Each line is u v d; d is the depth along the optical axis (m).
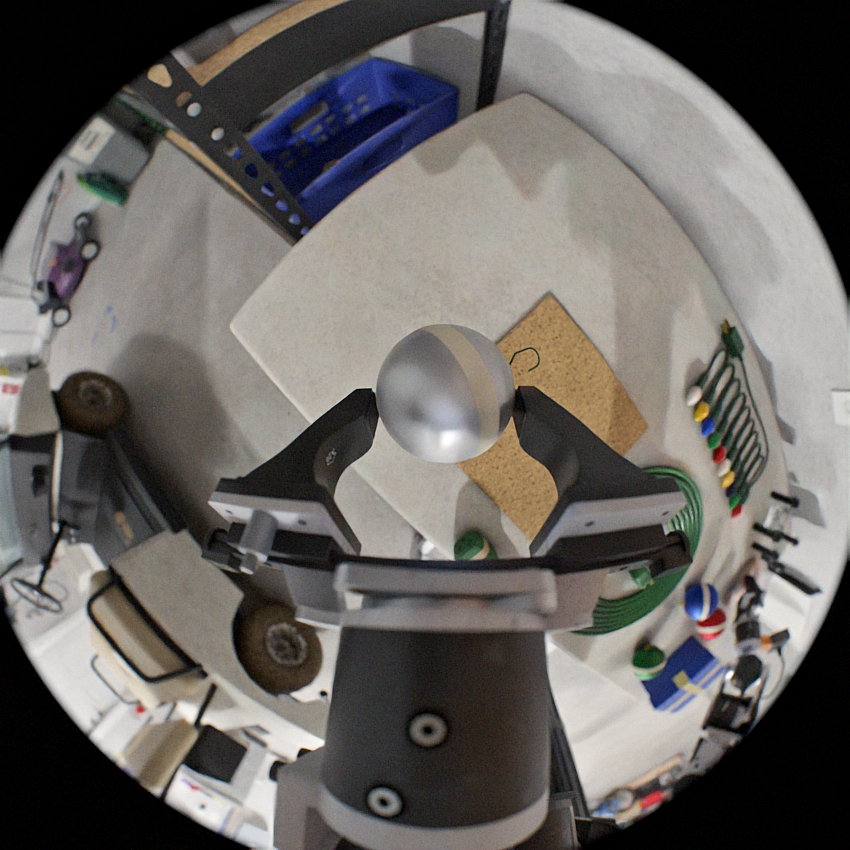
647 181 0.233
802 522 0.240
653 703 0.265
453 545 0.310
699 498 0.272
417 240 0.268
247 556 0.065
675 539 0.068
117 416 0.996
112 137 0.512
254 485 0.079
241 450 1.108
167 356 1.081
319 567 0.078
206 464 1.134
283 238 0.884
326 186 0.338
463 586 0.056
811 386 0.159
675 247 0.238
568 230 0.252
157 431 1.140
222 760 0.435
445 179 0.254
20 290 0.693
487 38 0.153
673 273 0.244
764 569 0.283
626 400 0.270
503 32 0.130
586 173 0.236
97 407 0.901
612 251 0.251
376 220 0.267
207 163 0.463
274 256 0.988
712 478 0.274
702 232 0.219
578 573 0.069
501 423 0.116
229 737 0.545
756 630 0.180
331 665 1.258
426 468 0.300
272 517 0.074
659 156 0.182
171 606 0.674
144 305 1.056
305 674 0.907
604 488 0.068
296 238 0.340
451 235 0.265
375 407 0.136
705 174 0.146
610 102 0.161
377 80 0.322
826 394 0.132
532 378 0.276
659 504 0.061
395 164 0.254
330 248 0.275
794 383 0.194
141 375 1.109
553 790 0.163
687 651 0.293
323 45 0.096
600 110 0.184
